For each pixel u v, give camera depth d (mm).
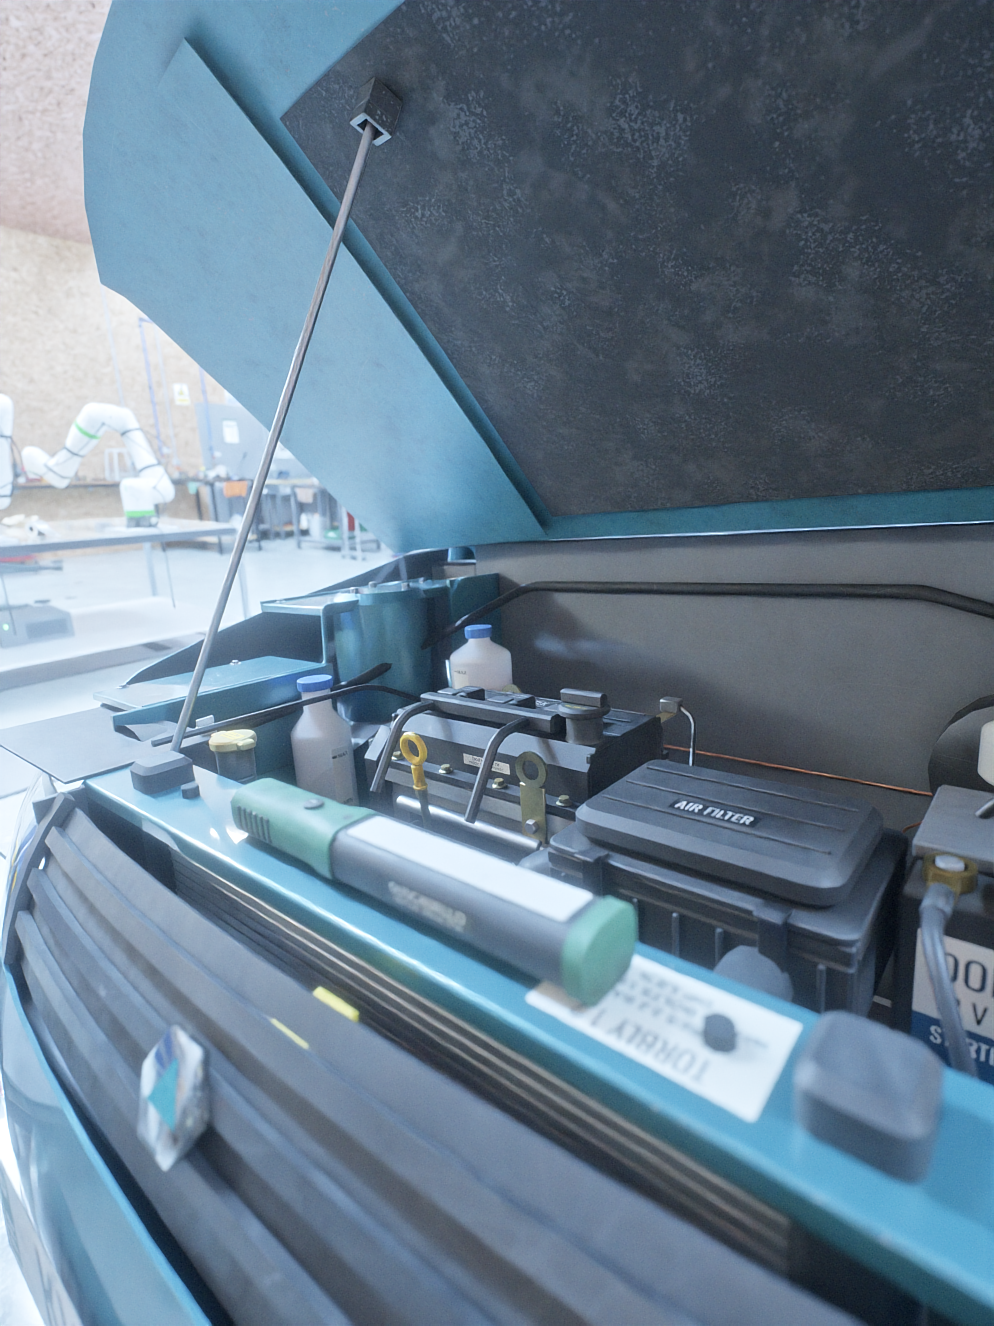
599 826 541
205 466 9908
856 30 478
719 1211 295
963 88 482
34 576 7234
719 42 513
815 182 568
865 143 532
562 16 535
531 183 663
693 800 557
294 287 906
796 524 918
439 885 370
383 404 1054
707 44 517
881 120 516
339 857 426
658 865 514
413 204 731
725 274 666
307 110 679
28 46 4448
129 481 3451
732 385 772
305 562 8008
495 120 623
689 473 917
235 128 710
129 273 953
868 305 636
